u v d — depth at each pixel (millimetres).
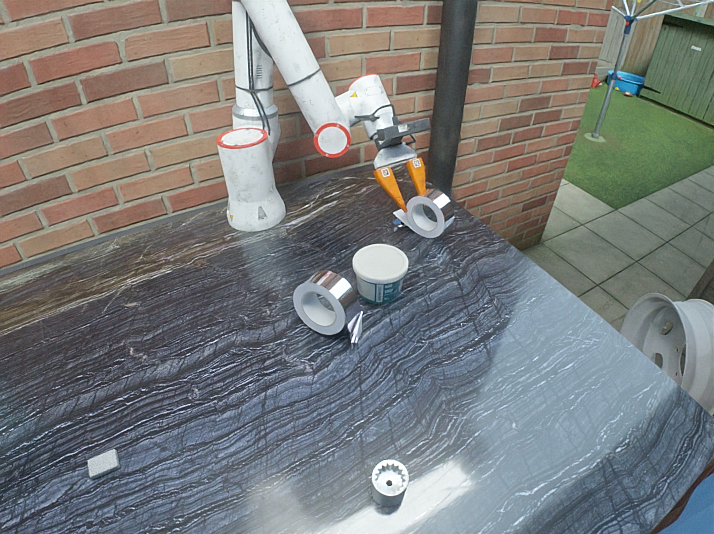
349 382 613
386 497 443
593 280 2109
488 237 902
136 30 810
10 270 831
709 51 3962
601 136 3804
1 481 461
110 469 485
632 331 1602
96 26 761
